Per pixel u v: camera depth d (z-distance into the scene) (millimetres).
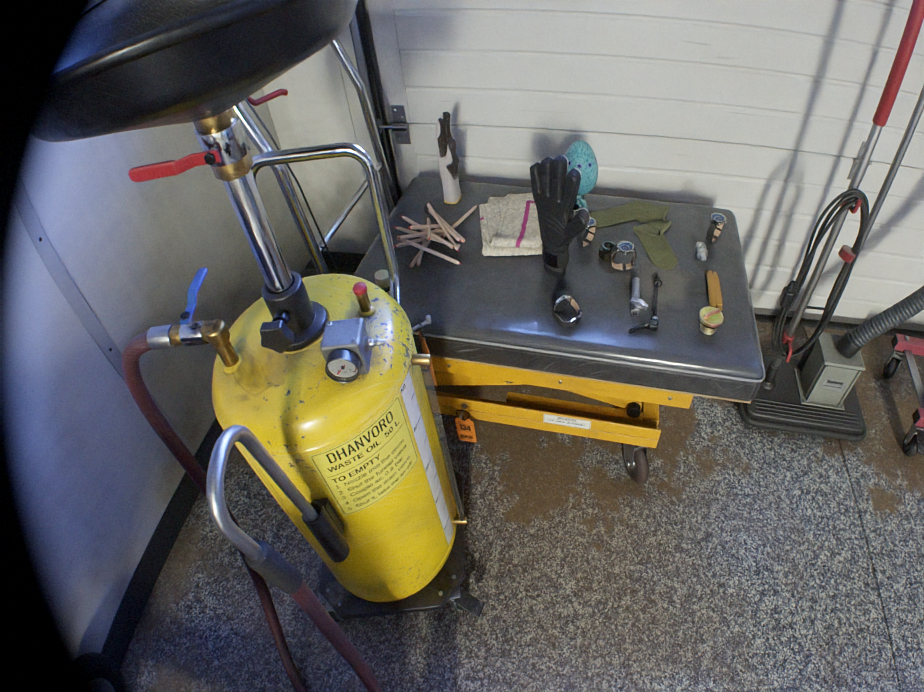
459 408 1326
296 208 1009
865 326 1329
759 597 1192
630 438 1278
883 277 1646
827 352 1403
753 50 1236
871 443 1475
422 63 1371
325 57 1434
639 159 1490
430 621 1164
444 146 1245
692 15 1203
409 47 1343
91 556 980
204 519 1314
